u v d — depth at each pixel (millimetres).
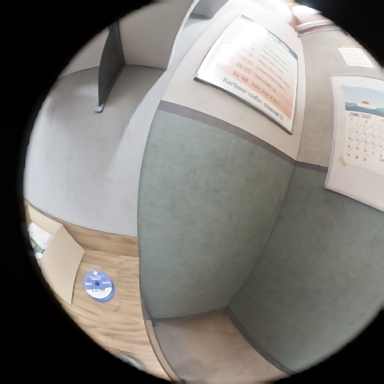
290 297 391
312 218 430
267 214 539
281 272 489
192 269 435
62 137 97
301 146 512
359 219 248
